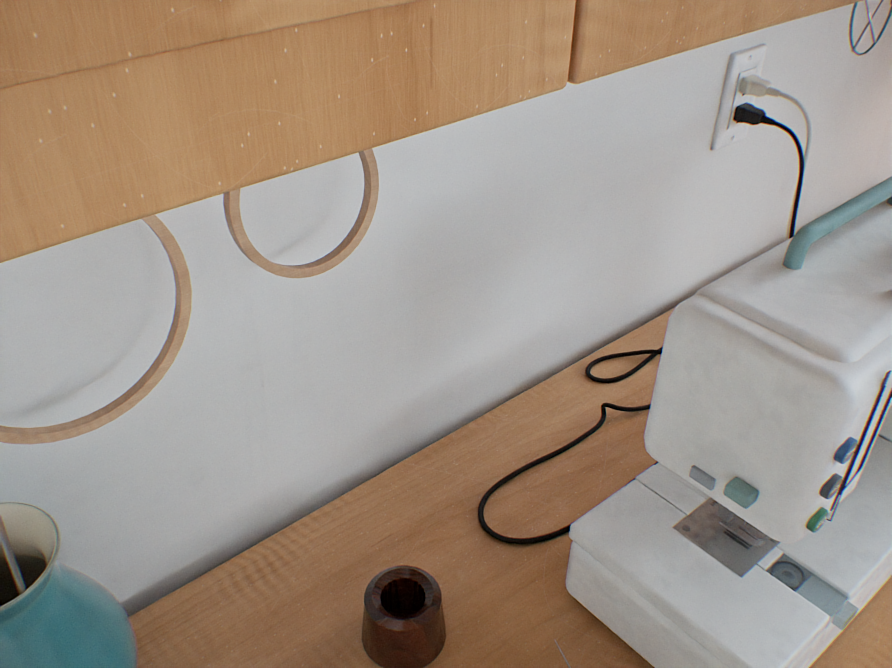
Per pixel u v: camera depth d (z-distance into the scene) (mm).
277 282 642
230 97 248
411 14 277
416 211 704
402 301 746
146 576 698
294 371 699
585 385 920
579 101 777
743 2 400
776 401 485
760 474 515
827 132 1158
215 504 712
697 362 520
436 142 683
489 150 728
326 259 602
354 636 660
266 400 693
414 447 864
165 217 554
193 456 670
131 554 675
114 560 666
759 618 572
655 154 902
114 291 555
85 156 228
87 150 228
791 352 480
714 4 385
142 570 692
